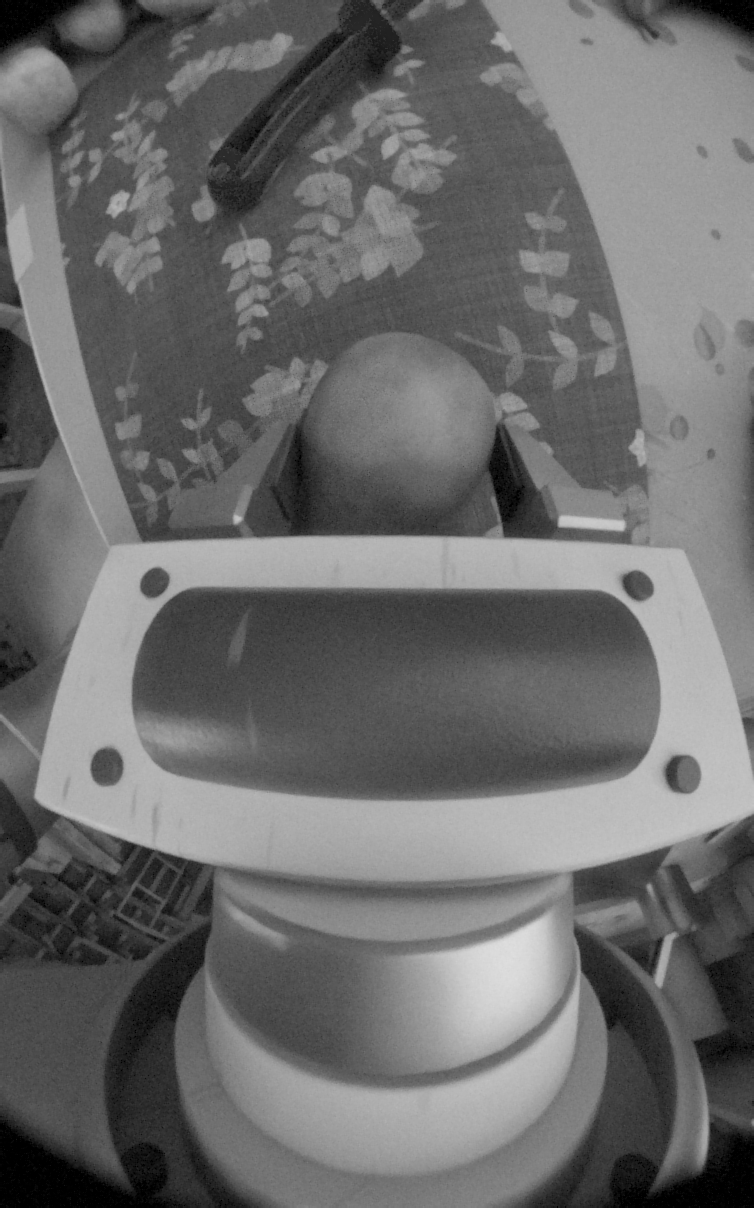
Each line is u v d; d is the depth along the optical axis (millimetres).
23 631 277
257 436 127
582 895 200
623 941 424
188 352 113
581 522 58
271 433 83
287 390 118
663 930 202
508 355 105
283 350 112
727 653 144
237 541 53
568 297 92
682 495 117
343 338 108
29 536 219
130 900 2248
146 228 87
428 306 100
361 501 79
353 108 63
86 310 104
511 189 76
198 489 63
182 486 138
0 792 117
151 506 144
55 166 63
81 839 1029
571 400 108
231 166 63
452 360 66
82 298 101
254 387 118
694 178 57
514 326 100
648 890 249
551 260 86
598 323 94
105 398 123
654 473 115
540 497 63
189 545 53
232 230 90
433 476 73
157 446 131
